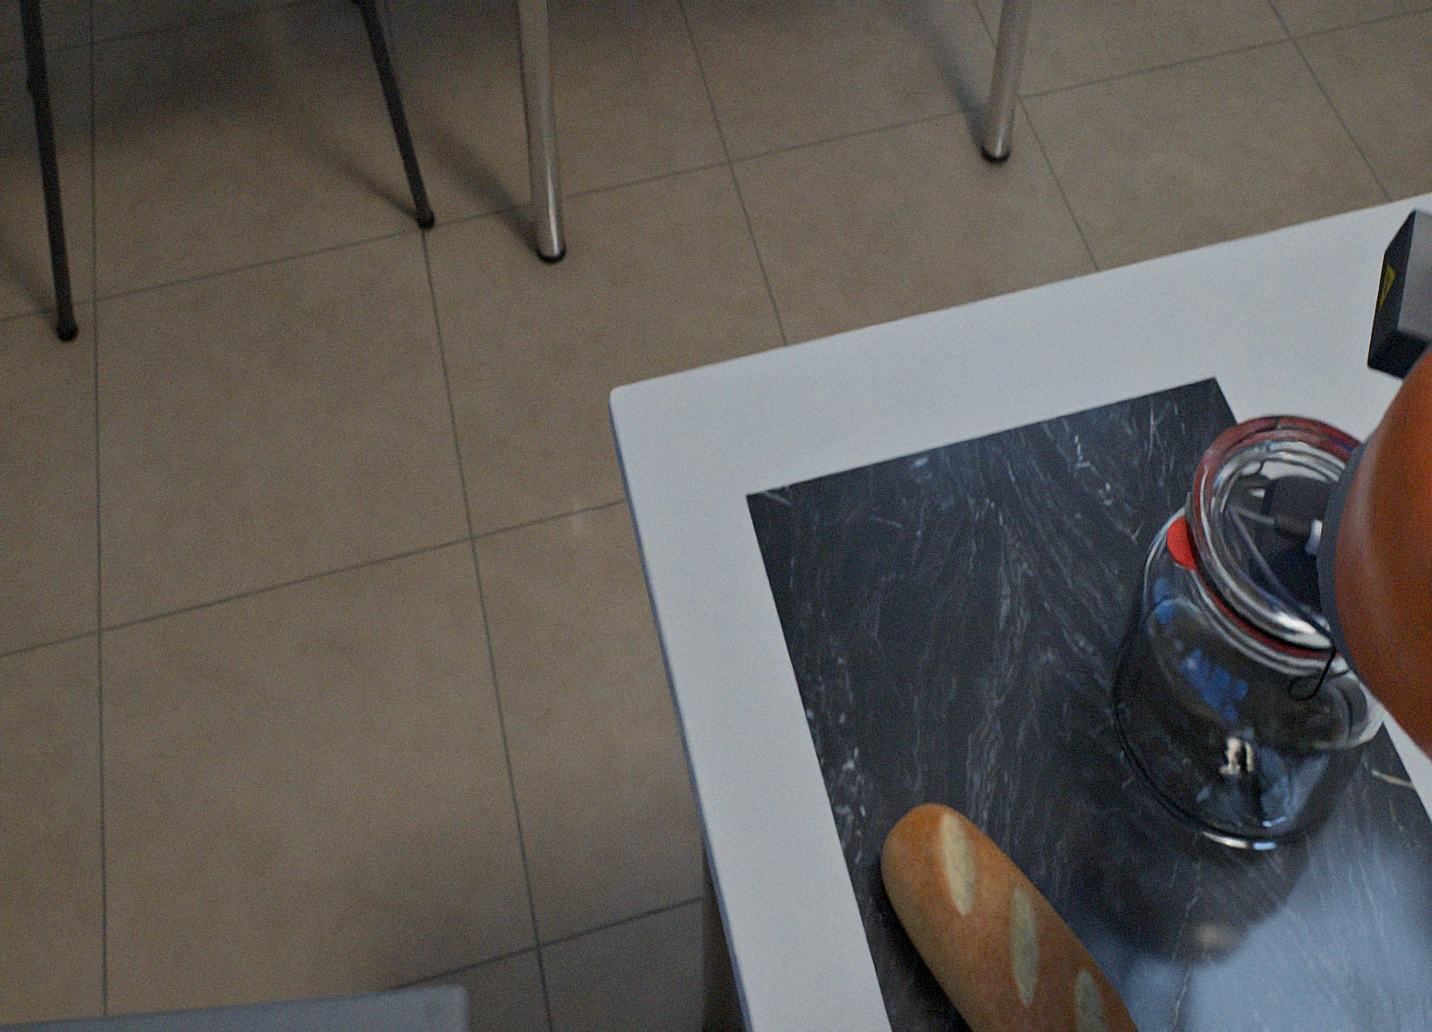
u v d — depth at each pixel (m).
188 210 2.218
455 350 2.085
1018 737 0.934
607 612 1.875
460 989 1.147
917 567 0.996
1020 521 1.014
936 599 0.983
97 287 2.143
